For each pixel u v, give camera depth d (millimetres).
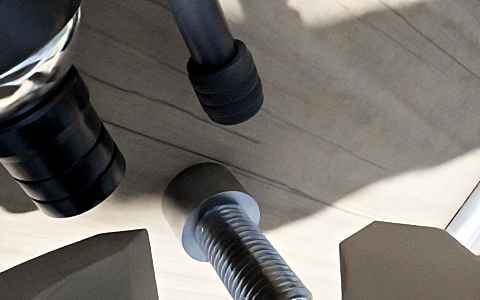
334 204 239
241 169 204
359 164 234
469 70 238
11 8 92
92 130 126
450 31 220
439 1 210
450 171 268
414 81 225
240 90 139
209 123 187
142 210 192
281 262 161
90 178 127
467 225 278
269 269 155
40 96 109
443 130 250
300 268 250
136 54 163
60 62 107
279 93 195
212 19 129
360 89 213
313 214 236
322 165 224
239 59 136
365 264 85
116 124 171
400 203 261
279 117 201
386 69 214
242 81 138
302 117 206
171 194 188
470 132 260
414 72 222
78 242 119
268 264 158
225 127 191
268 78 190
